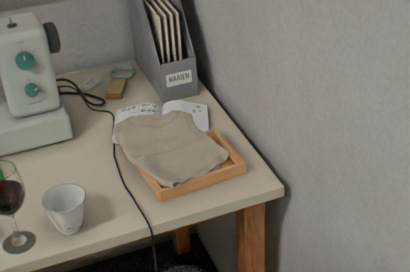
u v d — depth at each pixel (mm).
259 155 1451
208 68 1714
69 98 1698
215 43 1609
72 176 1421
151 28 1654
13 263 1211
